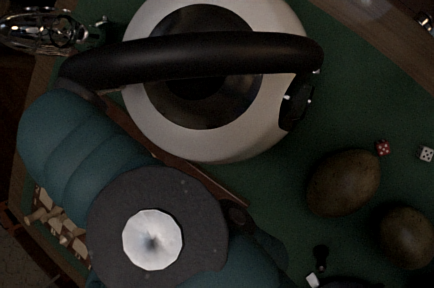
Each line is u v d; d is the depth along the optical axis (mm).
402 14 256
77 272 566
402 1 807
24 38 232
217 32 96
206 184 372
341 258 345
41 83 463
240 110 178
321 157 326
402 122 283
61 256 574
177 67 94
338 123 310
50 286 1766
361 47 281
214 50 93
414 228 248
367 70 285
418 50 259
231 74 102
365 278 339
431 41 251
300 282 375
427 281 307
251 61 98
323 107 312
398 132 287
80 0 392
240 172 366
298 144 332
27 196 566
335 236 341
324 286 340
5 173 1876
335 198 263
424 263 248
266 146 215
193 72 97
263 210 368
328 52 296
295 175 342
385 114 288
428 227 249
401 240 250
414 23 253
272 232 371
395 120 286
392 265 321
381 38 271
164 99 181
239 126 186
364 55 282
